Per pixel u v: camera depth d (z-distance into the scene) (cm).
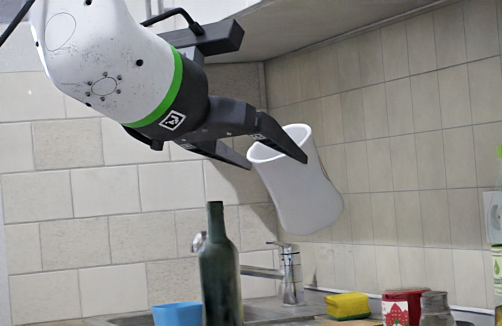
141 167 272.4
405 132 218.9
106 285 268.7
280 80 273.6
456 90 200.9
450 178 204.9
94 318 261.7
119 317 261.2
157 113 133.0
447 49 202.7
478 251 198.0
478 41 193.4
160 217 273.4
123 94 128.7
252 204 281.1
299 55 262.3
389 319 171.2
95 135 269.1
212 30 142.0
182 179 275.5
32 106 264.6
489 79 191.1
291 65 266.9
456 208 203.7
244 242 280.0
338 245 250.1
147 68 129.2
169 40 145.3
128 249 270.7
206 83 137.9
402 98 219.1
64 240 265.9
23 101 264.0
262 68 283.1
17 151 263.2
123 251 270.3
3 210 261.7
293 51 265.0
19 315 262.0
